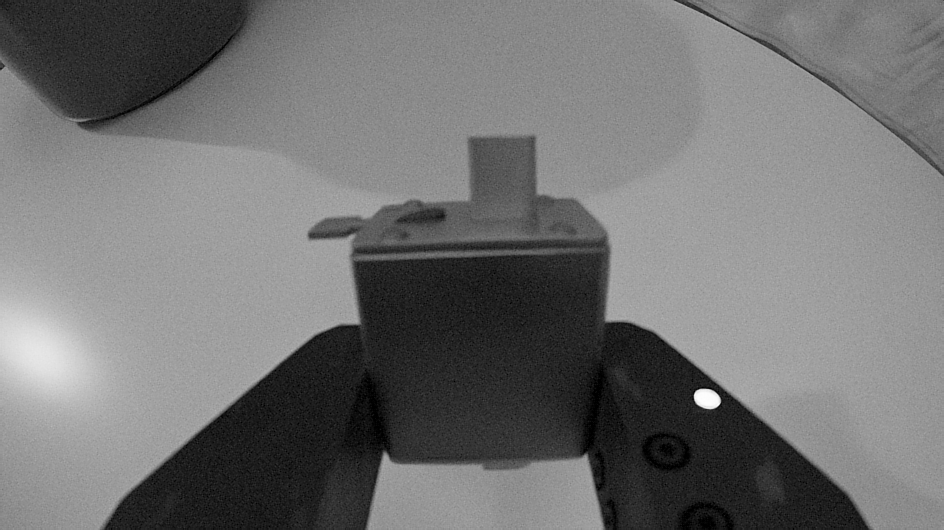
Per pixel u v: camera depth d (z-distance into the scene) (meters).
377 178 0.258
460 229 0.077
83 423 0.173
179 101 0.302
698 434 0.063
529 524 0.168
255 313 0.213
